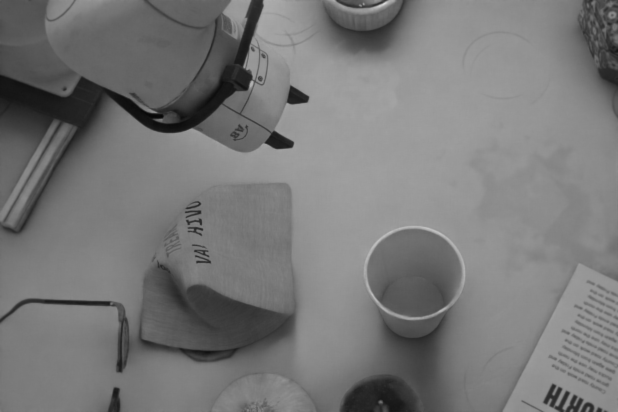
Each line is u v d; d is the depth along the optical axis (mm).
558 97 1145
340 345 1057
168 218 1121
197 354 1063
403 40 1184
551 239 1084
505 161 1120
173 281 1060
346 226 1104
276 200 1110
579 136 1125
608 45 1098
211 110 668
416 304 1056
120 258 1108
